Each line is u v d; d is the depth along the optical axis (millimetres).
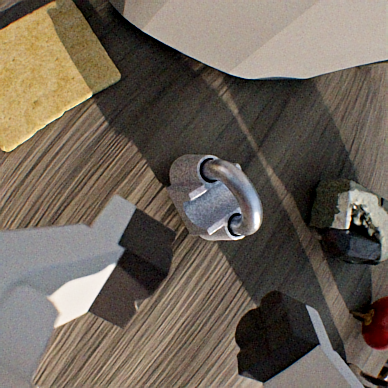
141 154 124
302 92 165
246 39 95
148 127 125
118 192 120
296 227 163
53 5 96
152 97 125
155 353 129
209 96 137
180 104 130
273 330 56
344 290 190
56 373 107
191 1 80
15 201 101
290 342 51
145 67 122
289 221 160
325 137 174
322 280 177
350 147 187
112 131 118
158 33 110
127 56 118
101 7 110
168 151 129
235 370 150
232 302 146
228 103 141
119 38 116
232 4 76
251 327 64
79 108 111
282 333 53
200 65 134
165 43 118
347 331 199
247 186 87
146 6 91
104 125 116
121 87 118
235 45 102
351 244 143
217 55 115
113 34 115
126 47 118
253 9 75
